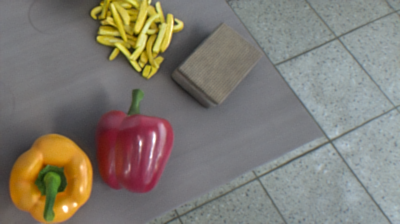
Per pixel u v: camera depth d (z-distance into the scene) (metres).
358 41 1.328
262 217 1.083
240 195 1.107
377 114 1.217
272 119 0.443
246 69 0.435
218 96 0.421
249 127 0.438
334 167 1.145
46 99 0.449
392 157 1.160
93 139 0.430
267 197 1.106
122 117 0.367
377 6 1.390
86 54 0.474
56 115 0.441
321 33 1.339
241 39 0.452
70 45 0.479
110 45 0.477
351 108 1.224
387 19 1.368
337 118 1.209
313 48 1.314
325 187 1.120
